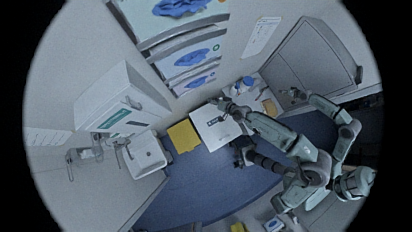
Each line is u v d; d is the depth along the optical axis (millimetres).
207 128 874
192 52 269
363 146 911
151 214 1439
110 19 112
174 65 284
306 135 1732
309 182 170
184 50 247
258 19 289
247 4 211
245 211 1303
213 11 164
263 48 546
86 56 138
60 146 264
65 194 220
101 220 324
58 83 119
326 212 189
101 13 90
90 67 168
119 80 206
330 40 257
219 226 1218
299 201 220
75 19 62
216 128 874
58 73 105
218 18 180
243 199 1523
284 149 244
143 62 275
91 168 497
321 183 142
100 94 200
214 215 1464
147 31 147
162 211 1464
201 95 846
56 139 218
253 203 1387
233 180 1596
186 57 276
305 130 1753
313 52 373
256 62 725
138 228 1340
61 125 207
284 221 751
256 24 316
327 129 1753
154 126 937
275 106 887
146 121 438
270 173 1607
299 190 217
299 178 204
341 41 278
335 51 247
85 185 381
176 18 150
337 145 308
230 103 425
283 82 732
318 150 191
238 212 1357
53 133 188
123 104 240
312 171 165
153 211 1456
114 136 474
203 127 875
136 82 247
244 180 1594
